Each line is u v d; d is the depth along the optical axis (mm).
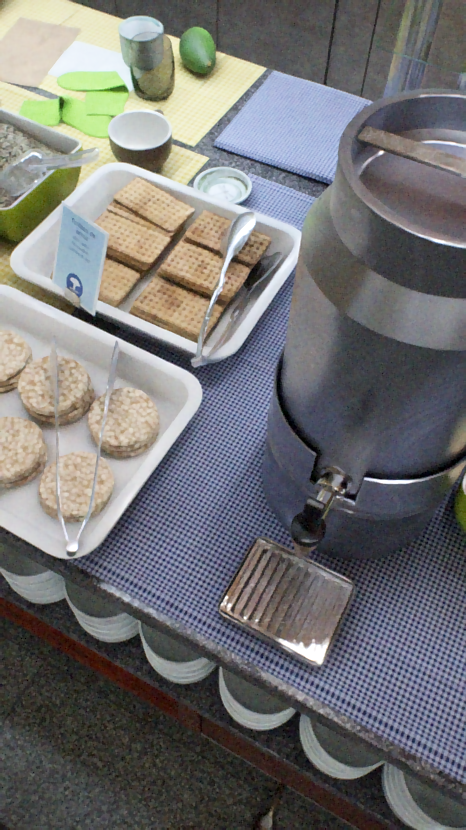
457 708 722
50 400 857
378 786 1046
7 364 899
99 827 1423
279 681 731
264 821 1433
